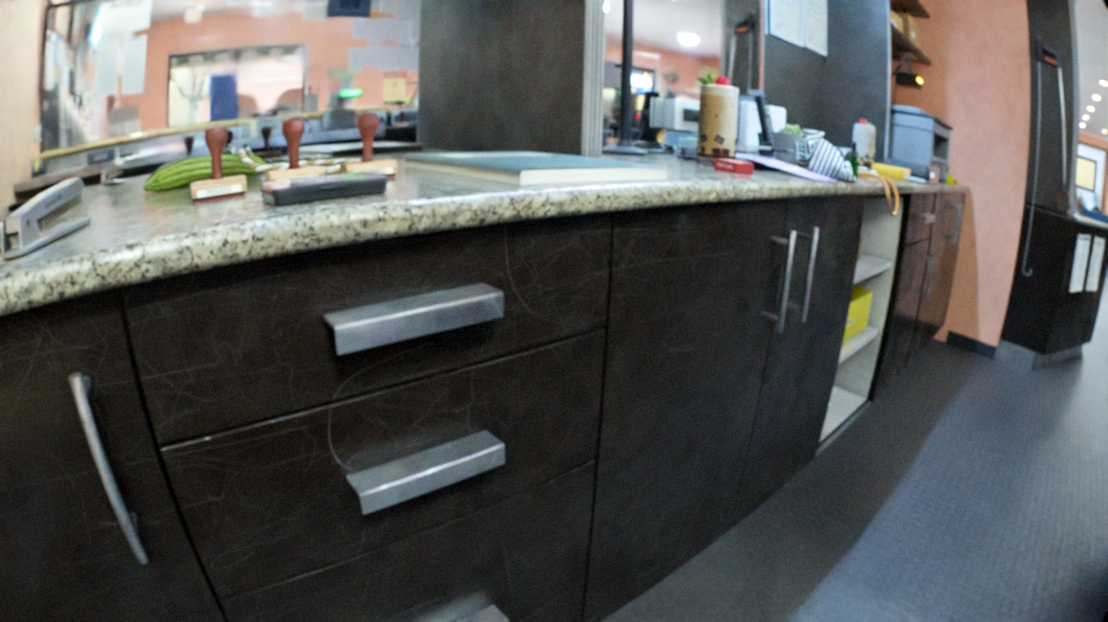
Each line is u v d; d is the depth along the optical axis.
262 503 0.443
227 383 0.402
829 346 1.181
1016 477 1.280
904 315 1.647
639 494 0.819
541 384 0.625
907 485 1.345
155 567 0.378
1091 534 0.923
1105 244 1.915
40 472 0.294
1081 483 1.156
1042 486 1.203
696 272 0.756
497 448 0.562
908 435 1.606
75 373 0.286
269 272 0.405
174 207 0.470
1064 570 0.846
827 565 1.091
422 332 0.472
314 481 0.474
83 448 0.322
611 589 0.858
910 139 1.723
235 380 0.406
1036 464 1.321
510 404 0.604
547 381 0.630
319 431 0.467
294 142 0.547
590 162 0.693
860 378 1.636
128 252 0.308
